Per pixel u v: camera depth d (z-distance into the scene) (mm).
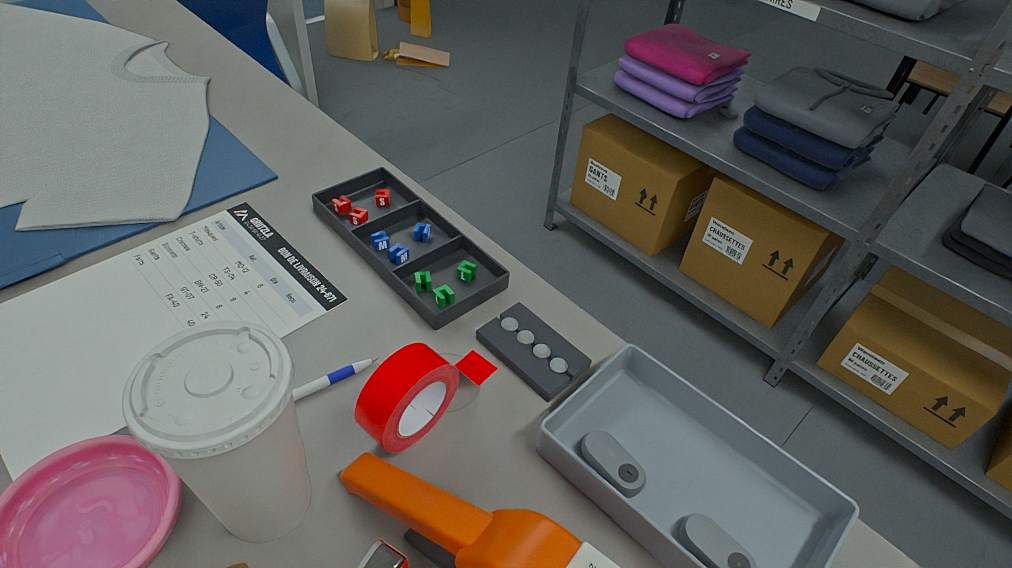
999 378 1414
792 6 1210
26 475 428
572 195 2010
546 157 2441
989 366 1438
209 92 875
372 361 553
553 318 616
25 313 565
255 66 941
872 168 1521
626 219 1875
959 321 1540
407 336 584
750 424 1609
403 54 2891
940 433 1459
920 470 1552
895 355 1446
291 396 370
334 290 617
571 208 2020
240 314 585
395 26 3218
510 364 561
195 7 1538
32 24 959
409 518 395
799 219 1493
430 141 2456
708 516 464
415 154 2381
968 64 1050
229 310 587
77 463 450
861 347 1499
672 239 1909
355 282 629
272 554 432
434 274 643
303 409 518
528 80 2903
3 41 913
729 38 3474
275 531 430
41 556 411
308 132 822
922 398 1448
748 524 474
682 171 1693
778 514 482
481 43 3155
